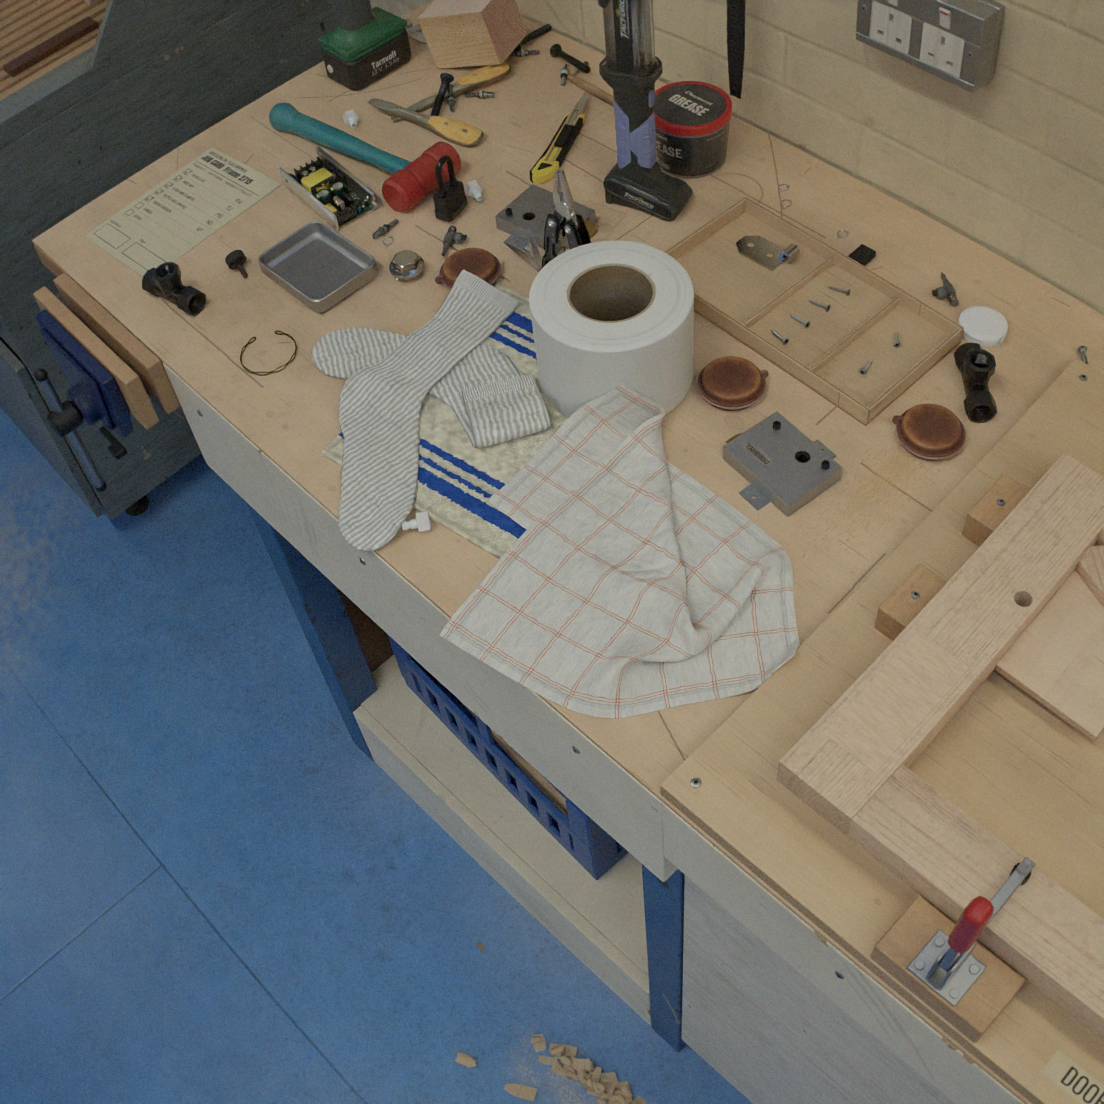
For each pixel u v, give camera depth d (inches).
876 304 50.73
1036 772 37.39
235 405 50.74
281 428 49.72
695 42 58.43
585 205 56.28
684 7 57.38
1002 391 47.64
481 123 60.88
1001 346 49.07
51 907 75.59
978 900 28.62
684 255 53.41
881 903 35.47
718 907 44.67
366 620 72.91
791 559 43.86
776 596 42.93
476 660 44.50
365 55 62.55
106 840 78.22
